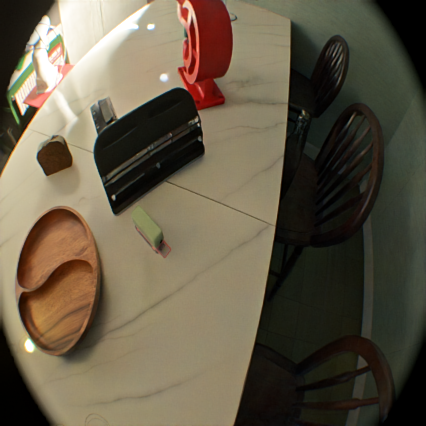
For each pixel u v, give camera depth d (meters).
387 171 1.334
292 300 1.316
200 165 0.491
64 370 0.276
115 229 0.409
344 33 0.972
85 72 0.640
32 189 0.418
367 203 0.484
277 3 1.038
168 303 0.366
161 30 0.795
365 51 0.970
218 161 0.501
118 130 0.369
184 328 0.352
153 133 0.404
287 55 0.800
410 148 1.007
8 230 0.359
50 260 0.347
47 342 0.279
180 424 0.280
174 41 0.745
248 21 0.932
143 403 0.287
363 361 1.077
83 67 0.658
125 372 0.305
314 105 1.136
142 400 0.289
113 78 0.618
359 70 1.096
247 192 0.475
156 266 0.390
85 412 0.253
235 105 0.593
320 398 1.043
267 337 1.210
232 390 0.315
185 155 0.475
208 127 0.544
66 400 0.251
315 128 1.630
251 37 0.830
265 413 0.515
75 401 0.256
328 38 1.061
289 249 1.459
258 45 0.799
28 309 0.292
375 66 0.996
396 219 1.134
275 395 0.541
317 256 1.458
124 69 0.642
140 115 0.385
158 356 0.326
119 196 0.407
